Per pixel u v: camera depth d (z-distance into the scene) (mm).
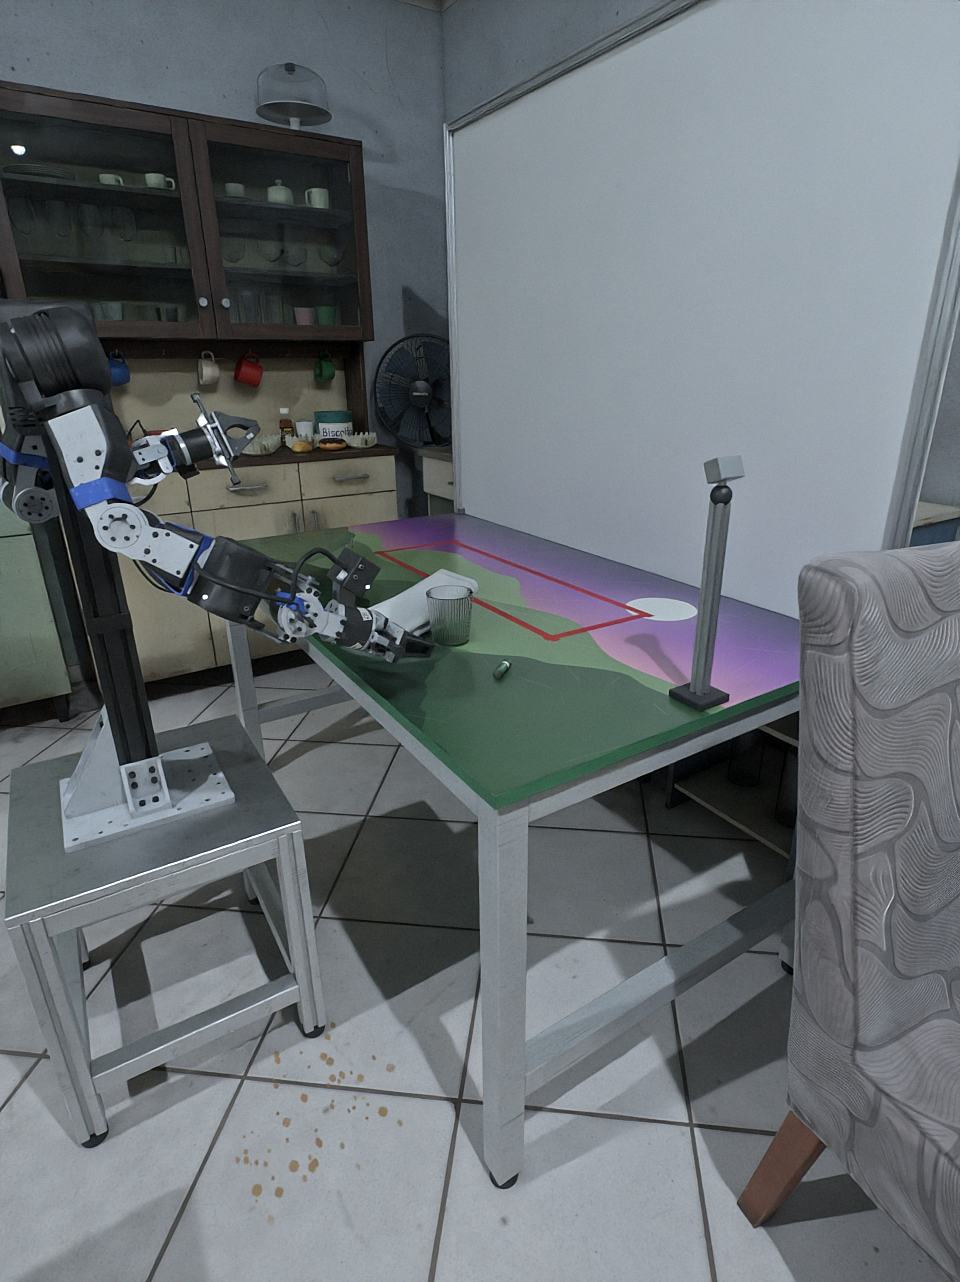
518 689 1026
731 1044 1277
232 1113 1164
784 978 1413
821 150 1093
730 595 1418
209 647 2581
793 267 1169
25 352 781
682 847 1797
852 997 737
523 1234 1000
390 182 2847
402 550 1801
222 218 2550
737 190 1225
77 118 2028
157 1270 963
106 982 1414
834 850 716
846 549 1192
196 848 1070
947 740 744
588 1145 1113
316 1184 1063
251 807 1169
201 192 2245
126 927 1553
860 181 1054
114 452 824
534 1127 1140
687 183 1307
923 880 760
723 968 1437
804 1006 796
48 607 2279
